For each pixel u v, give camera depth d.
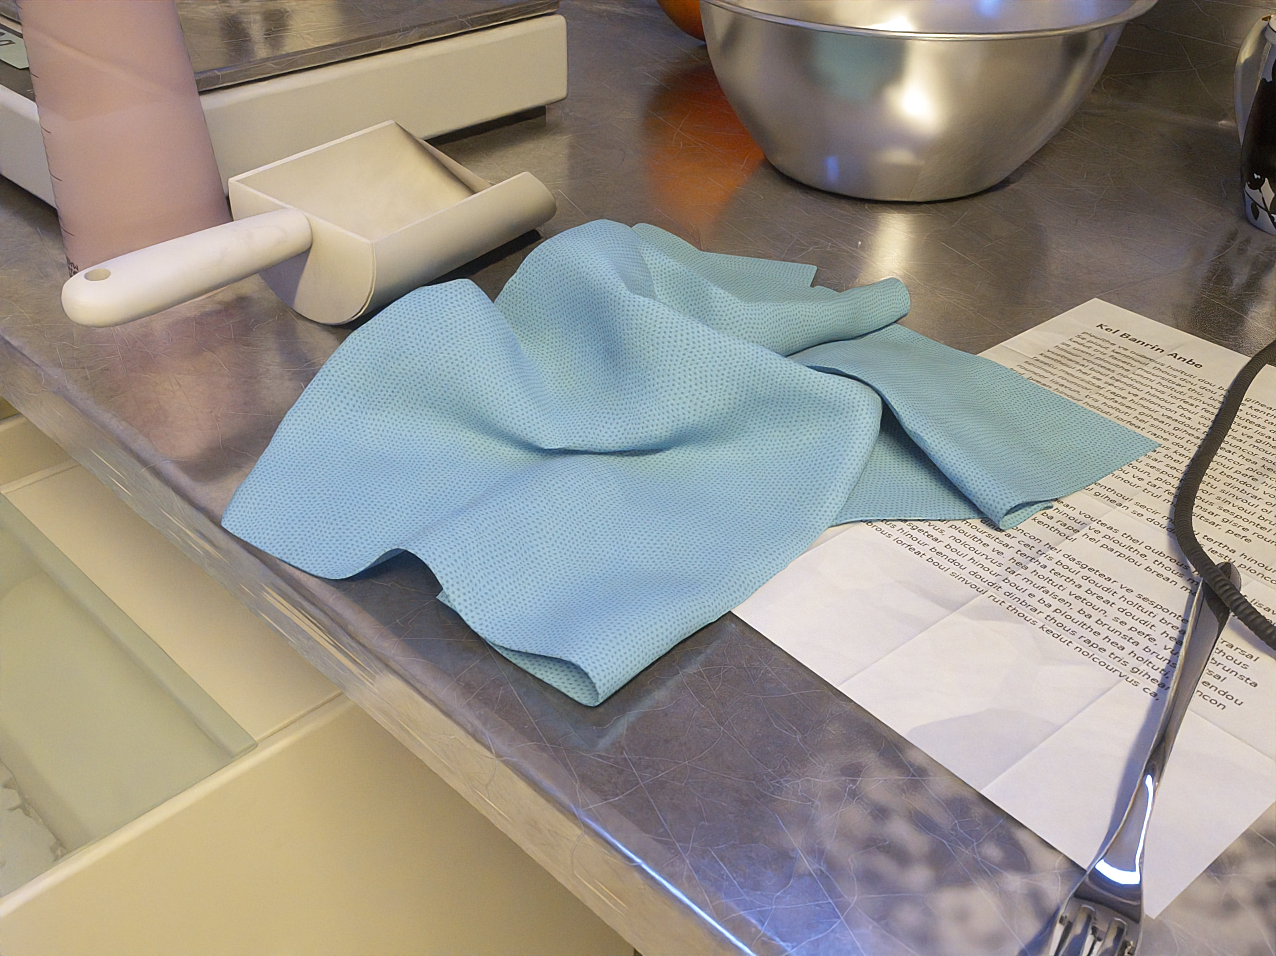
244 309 0.591
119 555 0.760
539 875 0.865
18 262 0.632
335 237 0.543
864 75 0.626
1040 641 0.397
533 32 0.785
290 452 0.469
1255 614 0.392
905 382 0.487
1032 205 0.707
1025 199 0.714
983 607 0.411
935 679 0.382
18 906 0.556
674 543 0.427
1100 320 0.584
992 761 0.355
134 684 0.767
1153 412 0.515
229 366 0.545
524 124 0.816
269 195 0.591
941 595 0.416
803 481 0.454
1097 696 0.377
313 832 0.677
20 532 0.779
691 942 0.325
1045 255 0.650
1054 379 0.537
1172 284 0.622
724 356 0.450
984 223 0.685
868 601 0.413
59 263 0.631
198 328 0.575
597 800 0.345
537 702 0.376
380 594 0.417
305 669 0.678
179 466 0.481
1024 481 0.456
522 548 0.419
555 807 0.351
